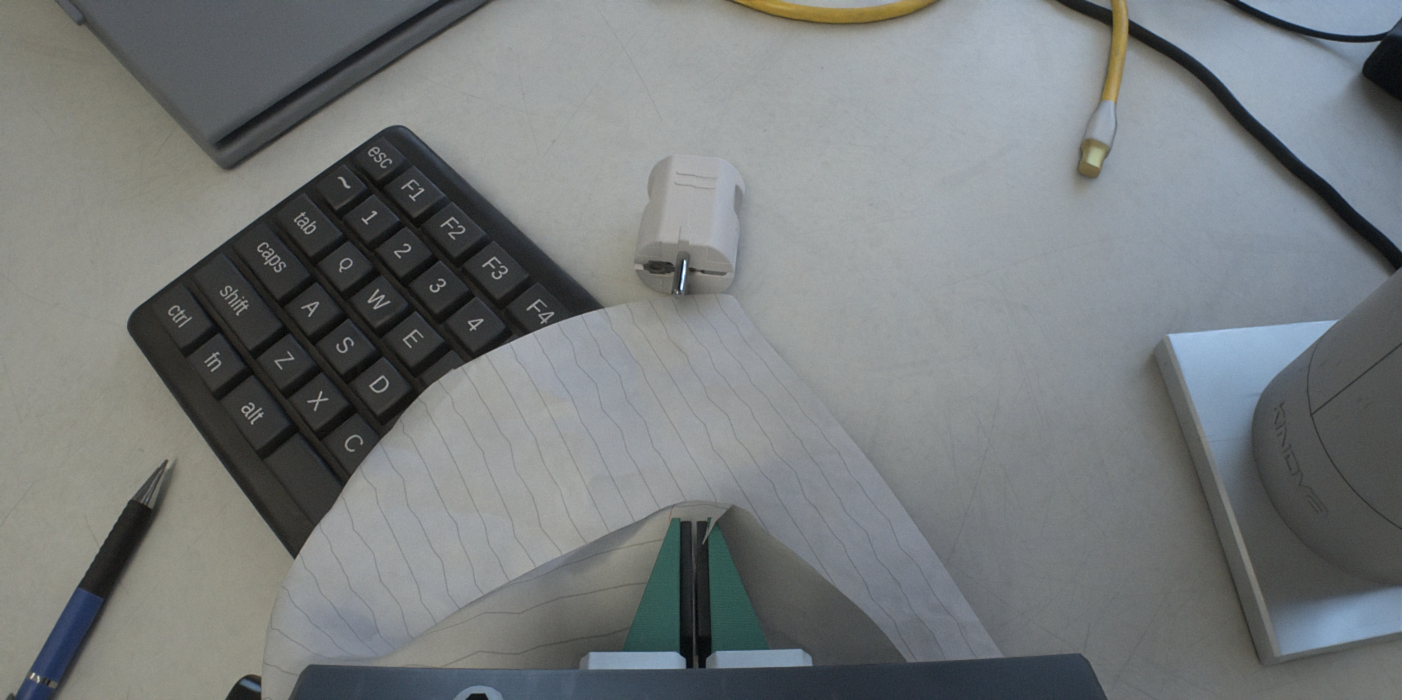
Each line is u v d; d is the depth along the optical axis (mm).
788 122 400
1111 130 391
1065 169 394
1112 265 369
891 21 436
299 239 335
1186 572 306
